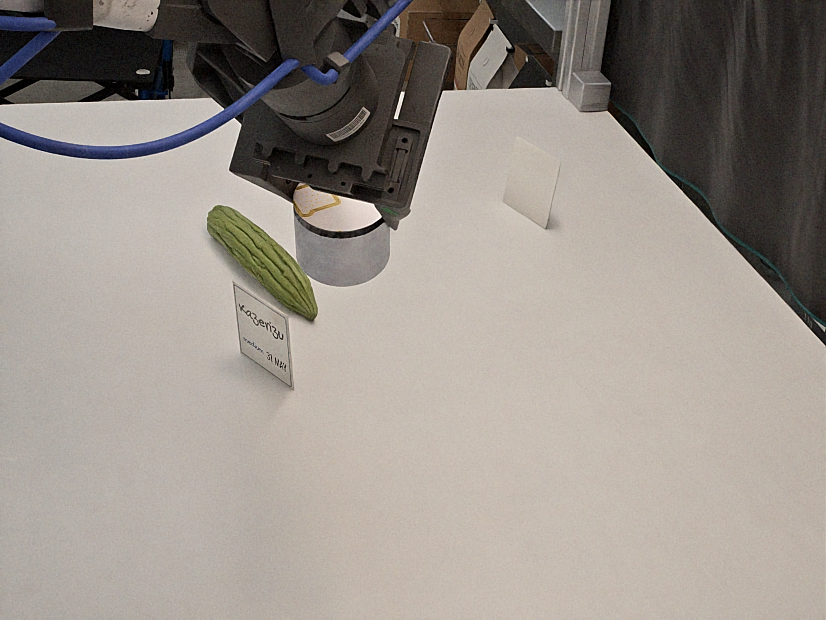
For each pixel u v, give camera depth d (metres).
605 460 1.005
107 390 1.037
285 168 0.768
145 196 1.320
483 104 1.582
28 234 1.238
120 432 0.993
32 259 1.200
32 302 1.138
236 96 0.871
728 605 0.880
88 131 1.440
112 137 1.432
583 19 1.564
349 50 0.663
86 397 1.027
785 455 1.026
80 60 2.743
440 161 1.437
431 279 1.219
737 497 0.978
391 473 0.974
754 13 1.255
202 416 1.017
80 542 0.888
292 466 0.973
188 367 1.072
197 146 1.427
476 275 1.231
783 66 1.227
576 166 1.451
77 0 0.564
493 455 1.001
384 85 0.759
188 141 0.584
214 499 0.935
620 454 1.013
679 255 1.292
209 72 0.885
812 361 1.145
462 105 1.575
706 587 0.893
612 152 1.489
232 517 0.920
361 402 1.047
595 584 0.888
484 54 2.811
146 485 0.943
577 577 0.893
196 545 0.893
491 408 1.052
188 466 0.964
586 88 1.566
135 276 1.187
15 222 1.256
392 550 0.903
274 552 0.893
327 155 0.759
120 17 0.583
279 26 0.621
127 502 0.926
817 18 1.172
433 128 1.511
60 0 0.559
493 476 0.979
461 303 1.187
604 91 1.574
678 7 1.405
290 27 0.623
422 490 0.959
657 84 1.478
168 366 1.071
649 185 1.423
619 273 1.253
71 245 1.227
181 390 1.044
